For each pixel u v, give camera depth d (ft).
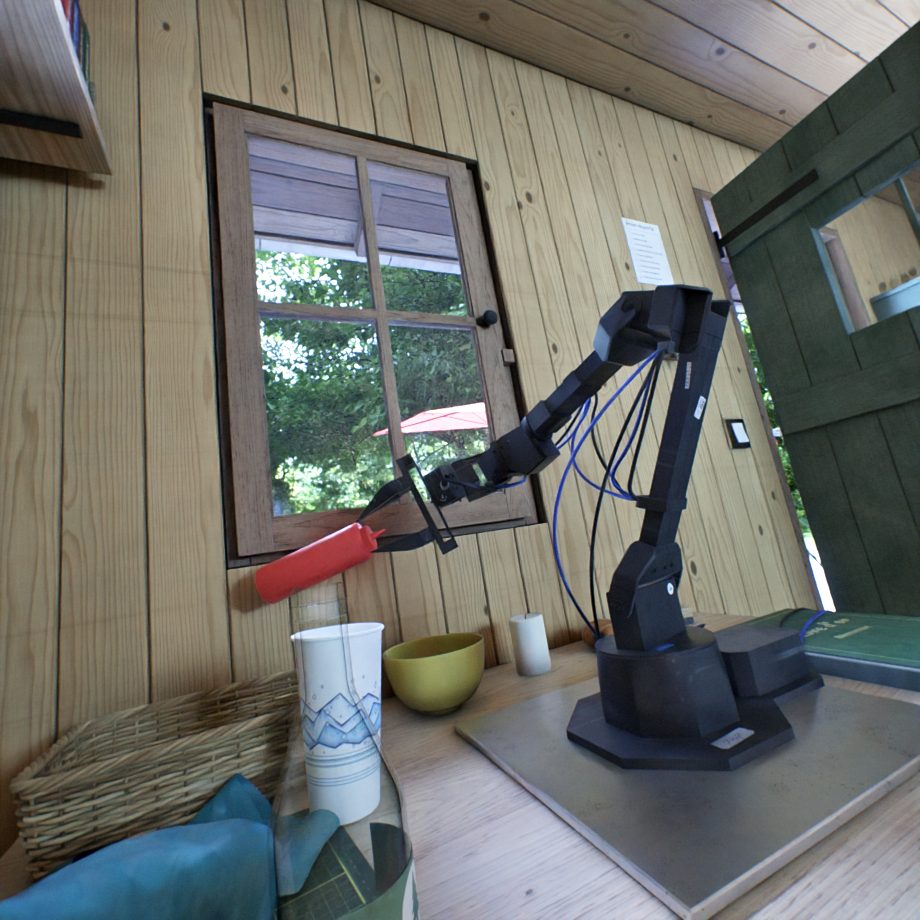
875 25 4.472
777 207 4.324
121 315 2.369
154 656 2.082
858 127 3.727
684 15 4.125
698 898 0.835
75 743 1.722
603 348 1.649
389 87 3.526
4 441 2.050
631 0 3.938
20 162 2.351
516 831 1.155
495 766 1.505
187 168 2.706
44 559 2.007
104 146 2.257
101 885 0.848
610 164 4.476
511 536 3.000
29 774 1.349
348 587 2.505
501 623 2.822
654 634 1.540
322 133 3.164
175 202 2.628
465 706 2.116
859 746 1.229
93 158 2.281
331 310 2.862
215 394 2.472
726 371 4.424
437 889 1.002
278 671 2.269
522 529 3.046
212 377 2.480
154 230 2.542
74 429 2.167
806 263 4.195
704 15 4.152
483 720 1.835
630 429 3.687
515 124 4.034
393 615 2.567
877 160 3.680
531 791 1.305
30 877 1.249
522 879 0.991
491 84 4.044
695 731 1.359
